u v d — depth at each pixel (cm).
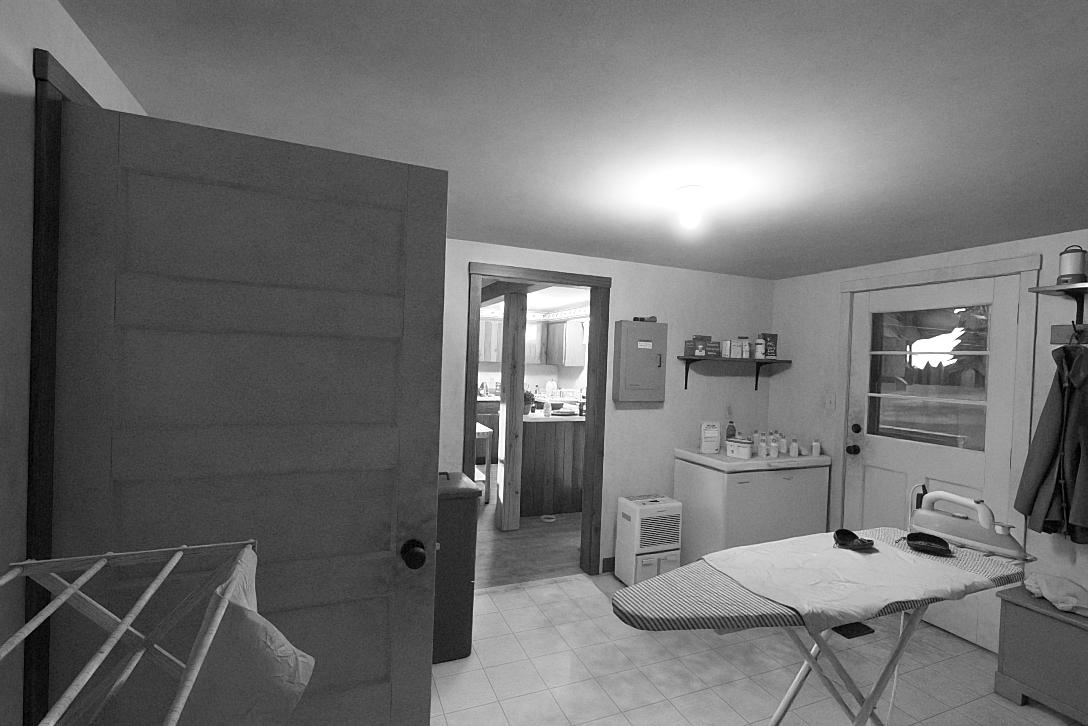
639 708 202.7
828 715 202.6
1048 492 221.1
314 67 119.1
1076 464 218.2
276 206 115.3
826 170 169.4
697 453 324.8
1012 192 183.3
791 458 319.1
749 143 151.1
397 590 127.1
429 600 130.3
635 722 194.7
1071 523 213.3
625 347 322.7
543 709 200.1
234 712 71.5
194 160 108.0
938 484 278.0
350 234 121.6
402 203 125.0
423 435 128.5
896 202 198.6
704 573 125.9
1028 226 223.8
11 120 86.3
